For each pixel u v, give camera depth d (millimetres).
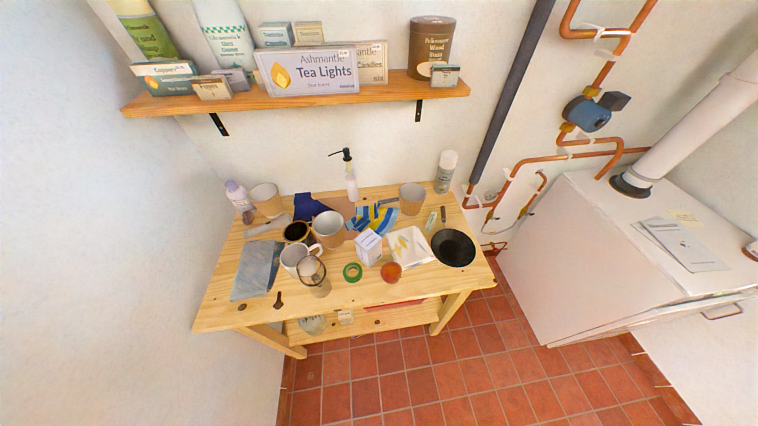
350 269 718
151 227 546
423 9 554
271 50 452
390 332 1377
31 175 357
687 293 682
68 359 375
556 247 1141
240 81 515
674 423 1111
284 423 1107
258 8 508
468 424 1106
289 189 925
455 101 747
